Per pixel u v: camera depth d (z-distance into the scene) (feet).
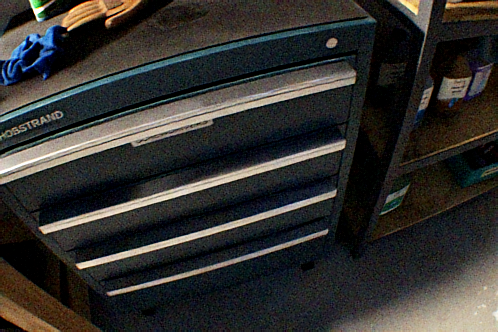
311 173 2.462
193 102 1.675
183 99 1.698
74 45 1.742
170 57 1.559
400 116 2.360
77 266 2.528
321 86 1.744
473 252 3.920
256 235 2.887
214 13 1.770
